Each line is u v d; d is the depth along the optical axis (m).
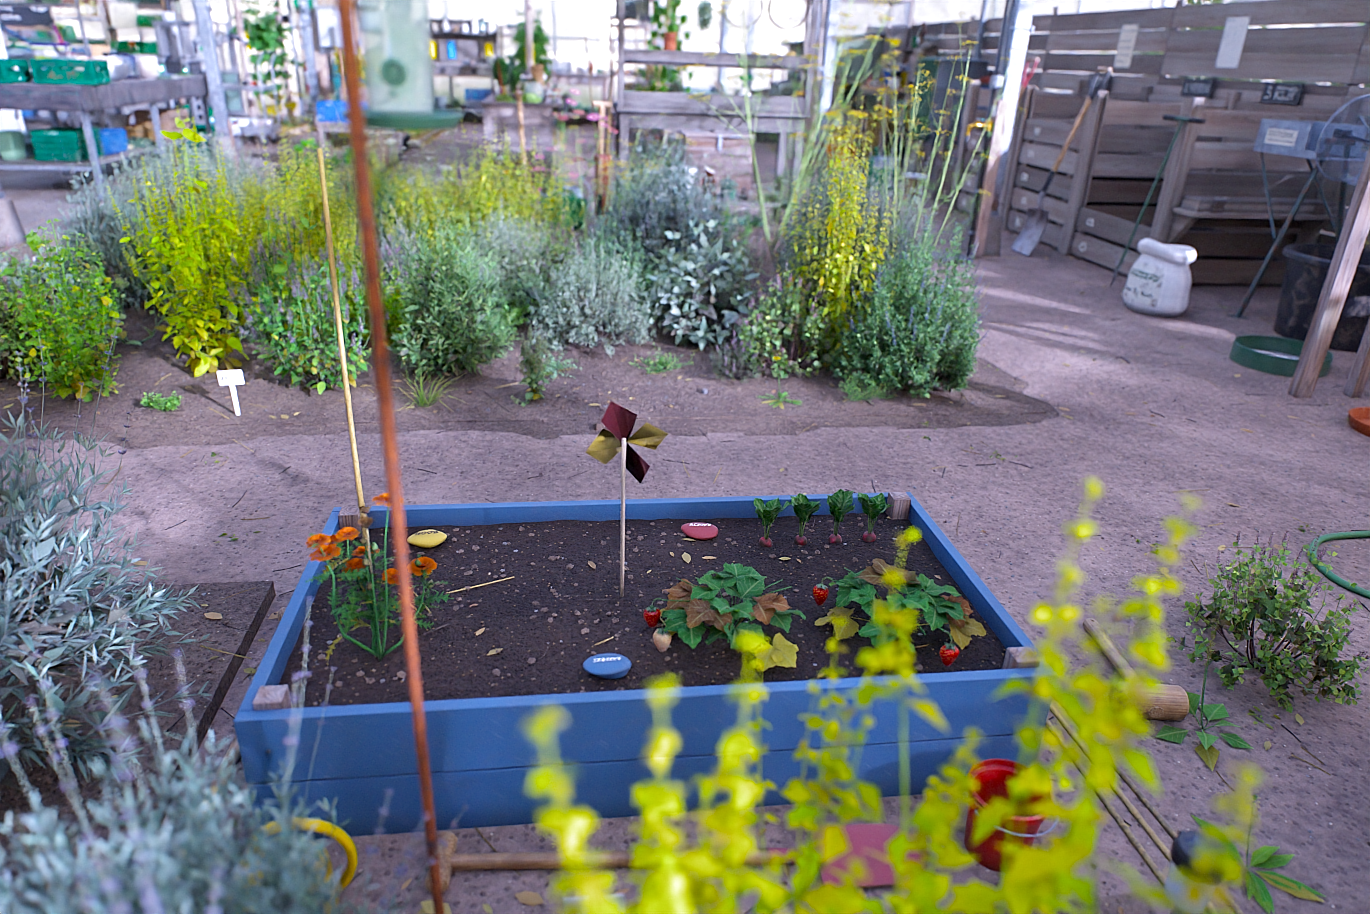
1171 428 3.112
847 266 3.246
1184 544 2.345
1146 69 6.593
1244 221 5.055
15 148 6.505
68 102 6.248
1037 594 2.096
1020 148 6.524
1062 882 0.569
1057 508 2.513
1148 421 3.166
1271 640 1.745
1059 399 3.341
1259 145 4.578
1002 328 4.220
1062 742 1.626
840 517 1.856
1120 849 1.415
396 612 1.594
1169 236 4.996
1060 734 1.656
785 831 1.424
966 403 3.245
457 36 13.732
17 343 2.928
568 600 1.653
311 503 2.373
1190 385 3.550
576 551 1.810
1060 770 0.696
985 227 5.641
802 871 0.780
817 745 1.431
